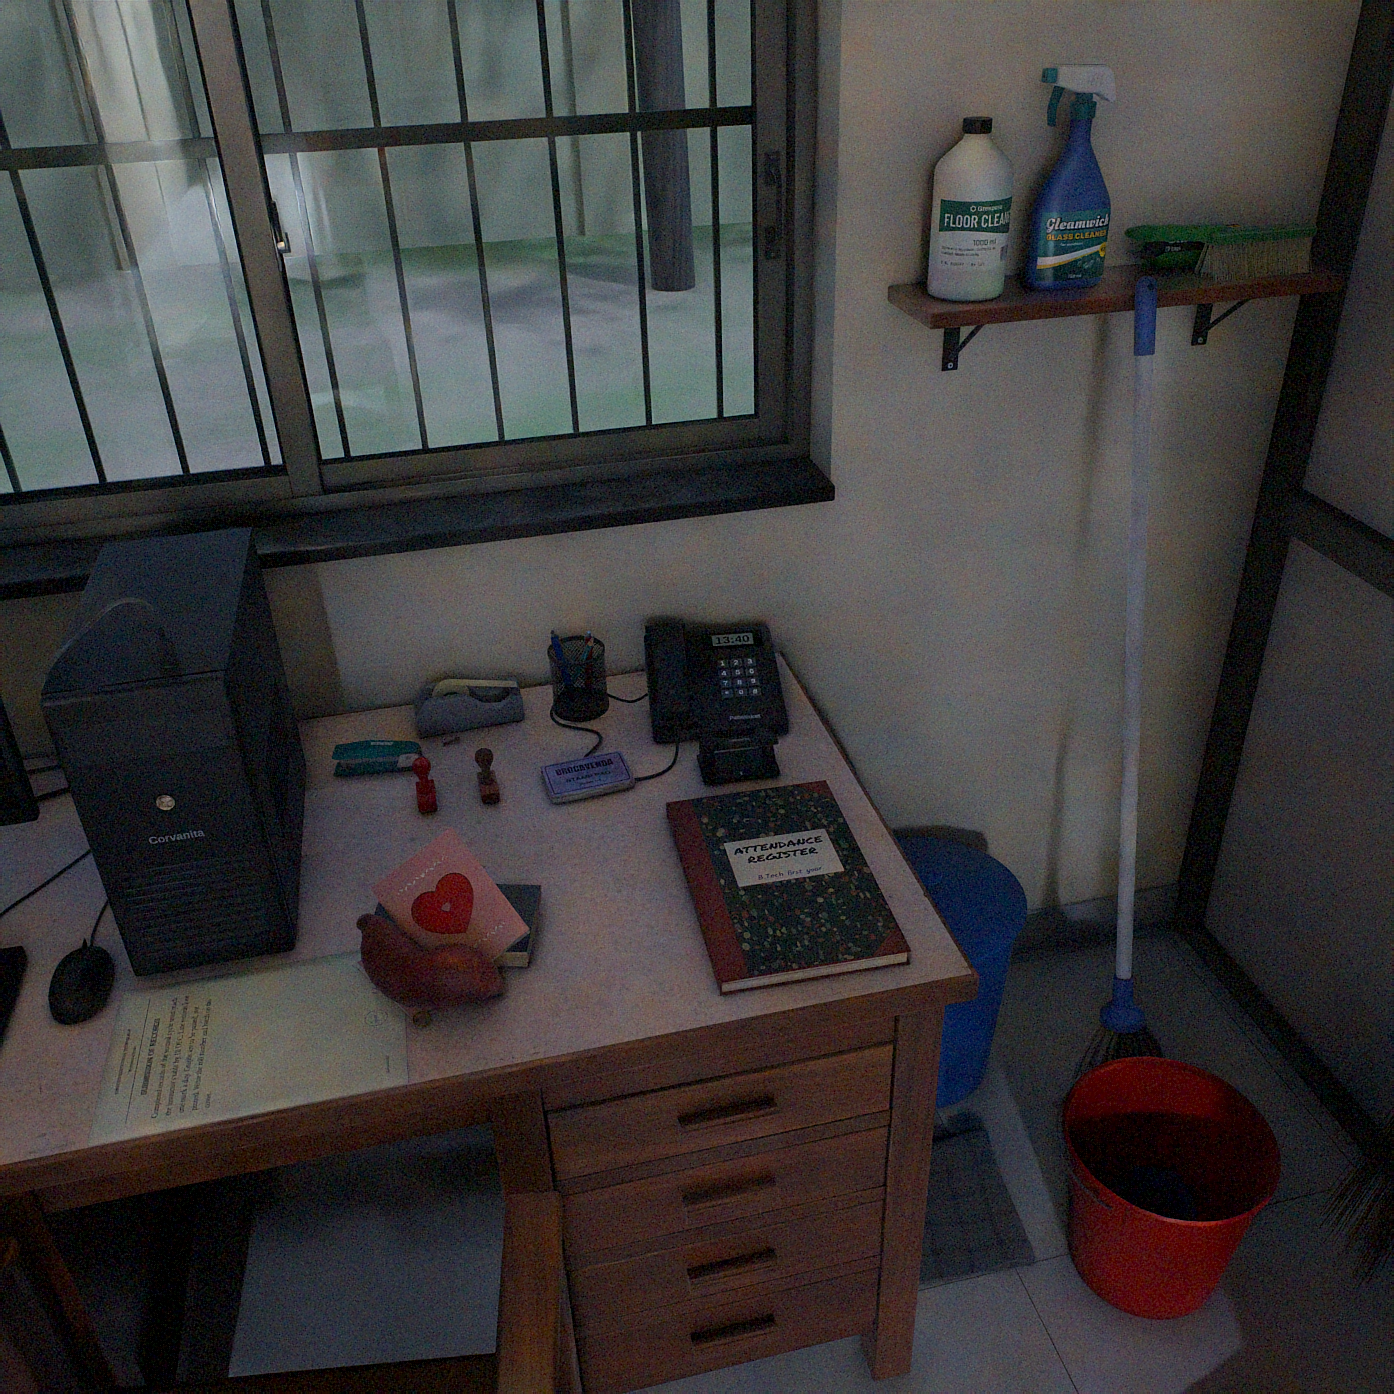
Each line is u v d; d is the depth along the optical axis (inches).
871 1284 64.20
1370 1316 71.18
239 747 49.64
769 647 73.15
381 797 65.49
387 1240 77.15
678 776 66.36
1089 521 79.36
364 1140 51.17
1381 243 69.46
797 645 78.86
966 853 84.52
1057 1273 73.99
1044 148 66.97
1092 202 64.67
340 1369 51.44
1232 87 67.71
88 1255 53.22
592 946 55.33
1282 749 84.36
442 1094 49.25
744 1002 52.17
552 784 65.09
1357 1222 71.52
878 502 75.19
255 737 52.78
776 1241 60.59
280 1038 51.15
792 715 71.23
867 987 52.71
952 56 63.57
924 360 71.37
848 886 57.09
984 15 62.95
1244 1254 74.70
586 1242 57.34
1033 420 74.88
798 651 79.10
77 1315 51.97
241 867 52.35
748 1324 63.11
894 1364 68.28
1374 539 72.25
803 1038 54.23
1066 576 81.04
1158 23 65.13
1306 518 77.23
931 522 76.72
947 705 83.97
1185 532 81.50
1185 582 83.52
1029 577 80.40
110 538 69.22
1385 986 77.82
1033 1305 72.37
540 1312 43.92
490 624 73.22
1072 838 92.81
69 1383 53.88
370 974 51.54
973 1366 69.35
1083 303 65.07
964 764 86.86
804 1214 60.06
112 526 69.30
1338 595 76.89
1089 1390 68.03
